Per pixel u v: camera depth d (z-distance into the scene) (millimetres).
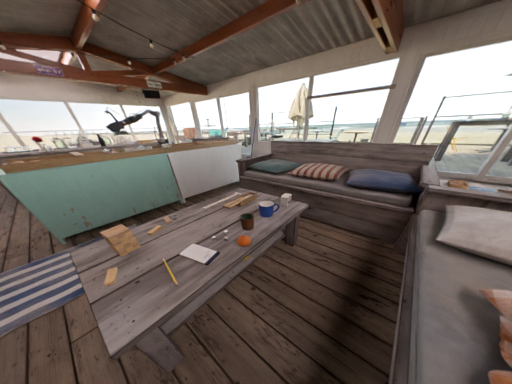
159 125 1849
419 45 2162
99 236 1464
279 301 864
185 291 538
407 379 351
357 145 1538
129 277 596
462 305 445
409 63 2279
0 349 713
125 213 1629
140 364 650
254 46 2757
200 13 2153
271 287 941
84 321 807
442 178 2573
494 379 289
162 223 935
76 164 1287
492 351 354
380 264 1064
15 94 4038
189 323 782
